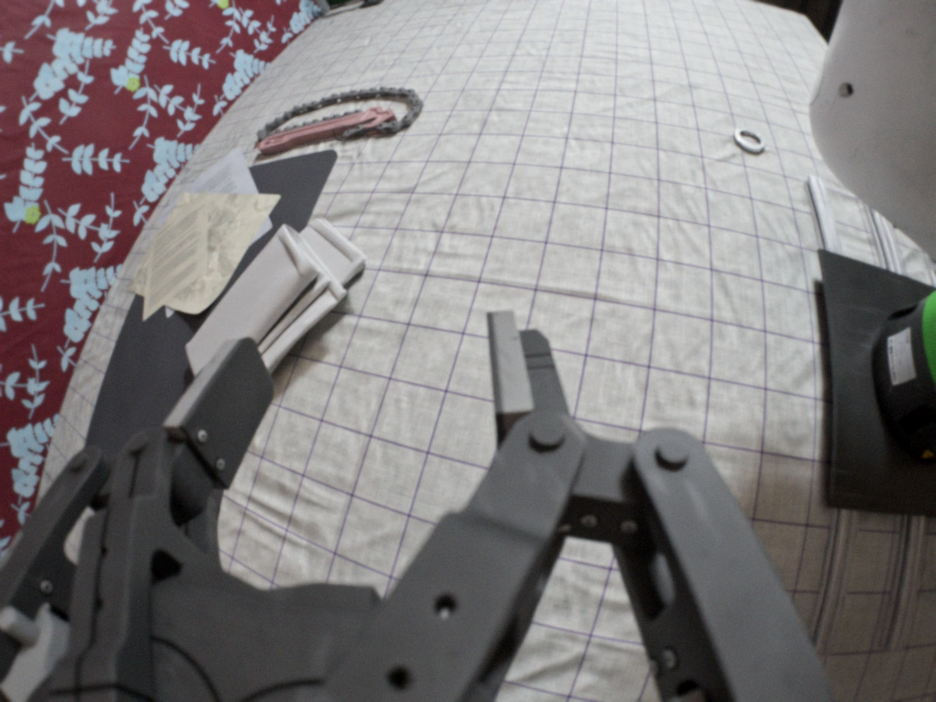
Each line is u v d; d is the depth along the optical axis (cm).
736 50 46.8
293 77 70.6
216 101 69.3
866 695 14.6
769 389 28.6
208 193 57.9
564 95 48.0
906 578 16.7
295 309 37.4
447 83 54.7
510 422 6.8
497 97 50.5
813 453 25.4
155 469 6.0
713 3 54.9
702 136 40.5
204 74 63.5
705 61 46.6
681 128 41.6
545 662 24.8
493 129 47.7
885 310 25.1
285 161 55.5
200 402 7.8
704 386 30.3
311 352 40.3
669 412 30.3
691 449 5.3
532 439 5.8
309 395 38.4
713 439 28.5
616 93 46.3
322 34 79.4
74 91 39.0
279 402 38.9
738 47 47.1
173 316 48.3
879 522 21.0
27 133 33.8
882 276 26.2
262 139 59.6
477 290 38.6
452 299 38.9
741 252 33.8
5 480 38.2
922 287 24.3
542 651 25.3
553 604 26.6
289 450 36.6
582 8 59.3
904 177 11.4
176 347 45.8
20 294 40.2
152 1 44.3
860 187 15.2
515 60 54.1
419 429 34.6
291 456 36.3
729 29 49.9
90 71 40.1
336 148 53.8
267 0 69.6
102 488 6.2
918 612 15.8
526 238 39.7
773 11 51.6
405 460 33.8
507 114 48.4
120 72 45.8
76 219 47.9
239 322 38.1
